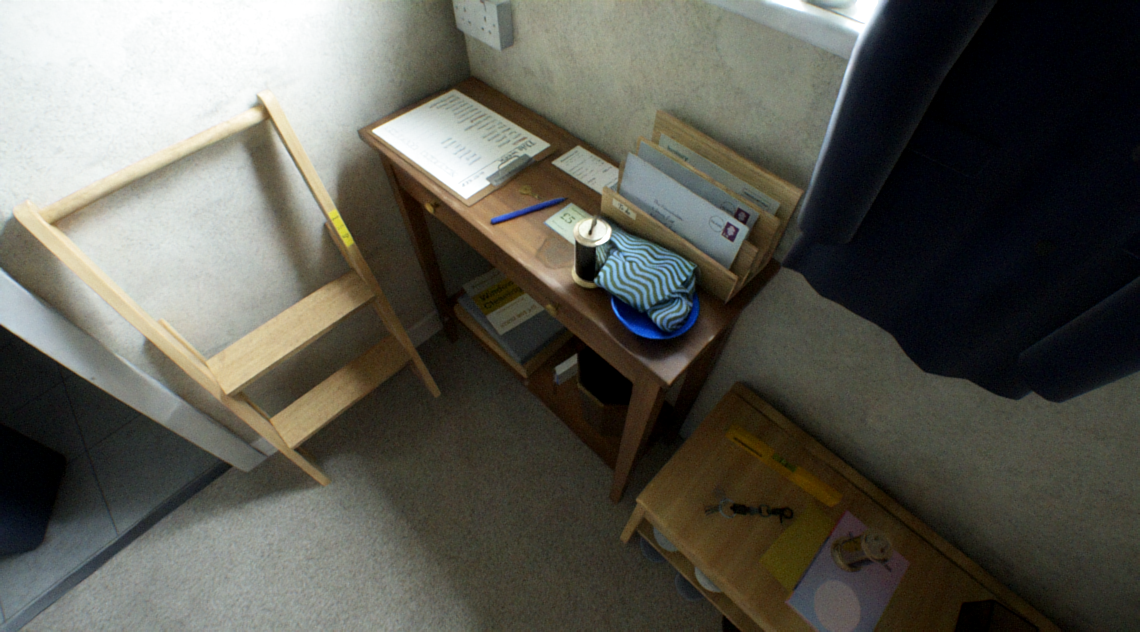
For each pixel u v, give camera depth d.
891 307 0.582
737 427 0.914
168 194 0.781
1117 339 0.396
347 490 1.289
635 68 0.758
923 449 0.785
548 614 1.131
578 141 0.925
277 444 1.112
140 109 0.682
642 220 0.730
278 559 1.179
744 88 0.645
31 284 0.693
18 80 0.555
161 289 0.862
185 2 0.647
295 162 0.871
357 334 1.341
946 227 0.471
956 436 0.720
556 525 1.253
